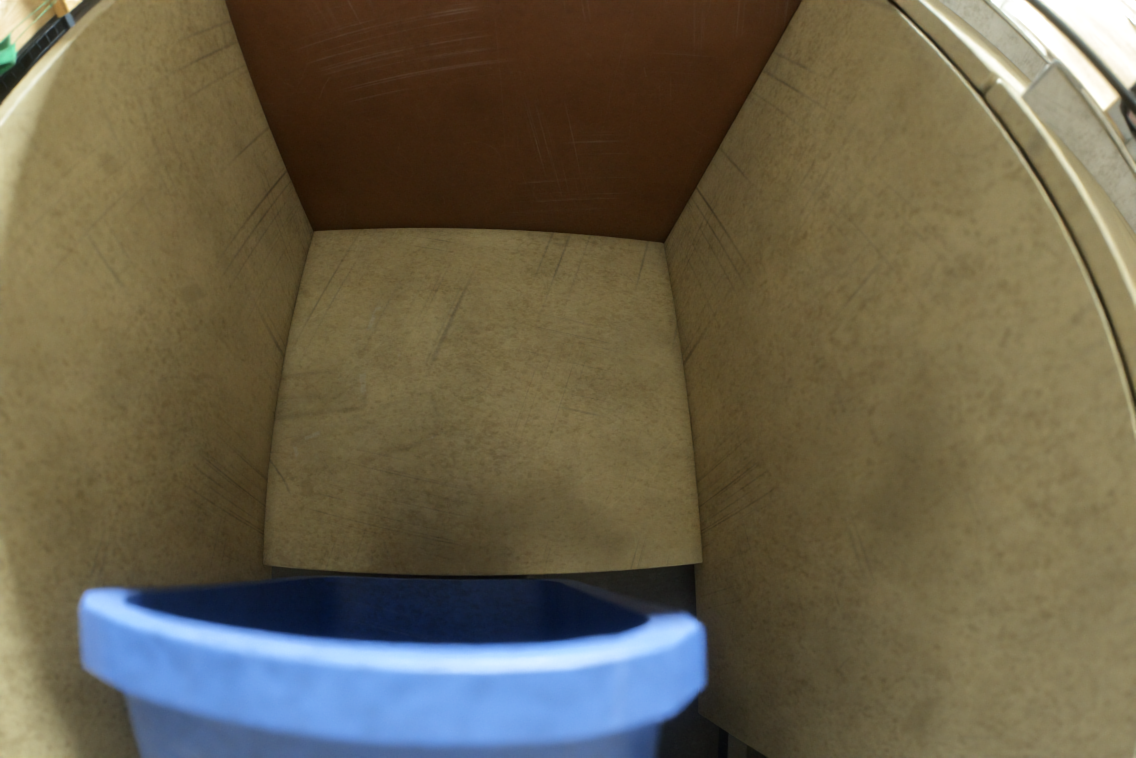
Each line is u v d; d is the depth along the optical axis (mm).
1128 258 90
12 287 106
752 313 377
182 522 264
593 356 512
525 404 484
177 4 155
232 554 335
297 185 431
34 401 128
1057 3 483
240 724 84
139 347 216
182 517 264
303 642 95
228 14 214
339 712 81
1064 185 97
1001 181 130
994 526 147
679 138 405
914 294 200
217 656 80
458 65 318
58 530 140
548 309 522
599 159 438
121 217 179
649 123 389
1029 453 131
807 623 283
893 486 219
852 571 246
